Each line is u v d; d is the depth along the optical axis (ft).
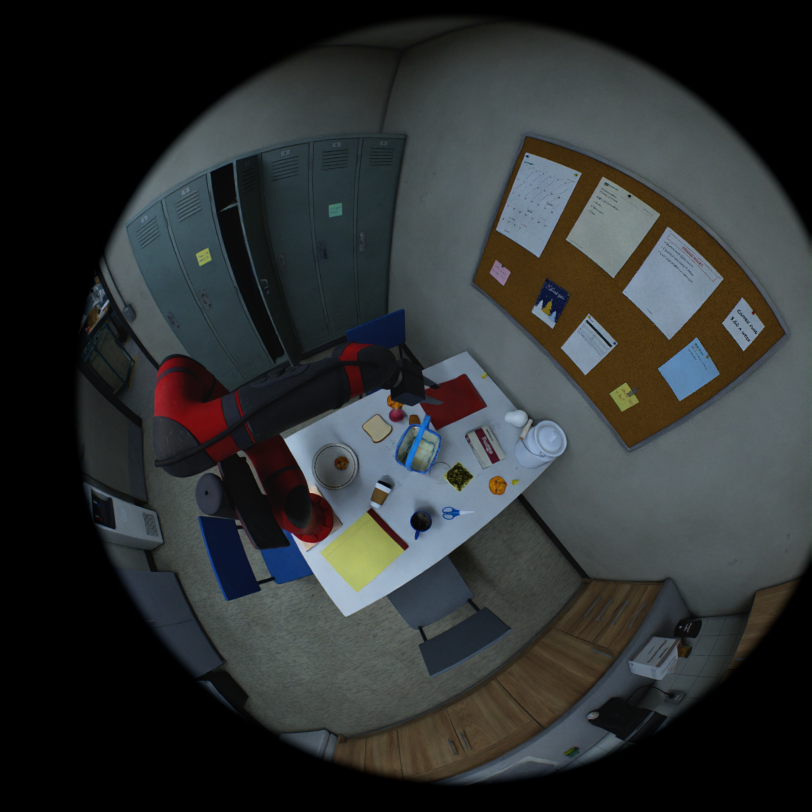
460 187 2.756
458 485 3.186
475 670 3.024
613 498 3.185
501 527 5.241
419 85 1.560
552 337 2.975
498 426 3.865
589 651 2.206
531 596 4.374
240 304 3.431
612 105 0.633
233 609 2.152
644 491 2.632
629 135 0.818
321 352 6.517
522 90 1.029
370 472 2.999
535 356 3.415
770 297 0.604
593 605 3.361
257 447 1.535
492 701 1.908
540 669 2.395
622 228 1.562
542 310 2.888
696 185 0.694
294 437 2.913
